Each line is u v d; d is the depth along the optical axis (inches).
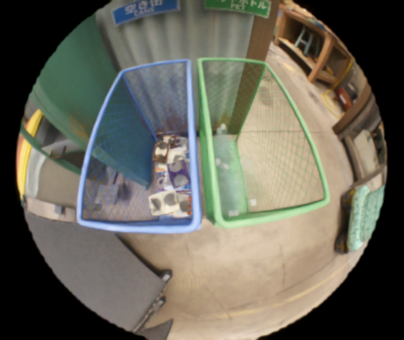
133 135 20.80
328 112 40.27
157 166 25.04
